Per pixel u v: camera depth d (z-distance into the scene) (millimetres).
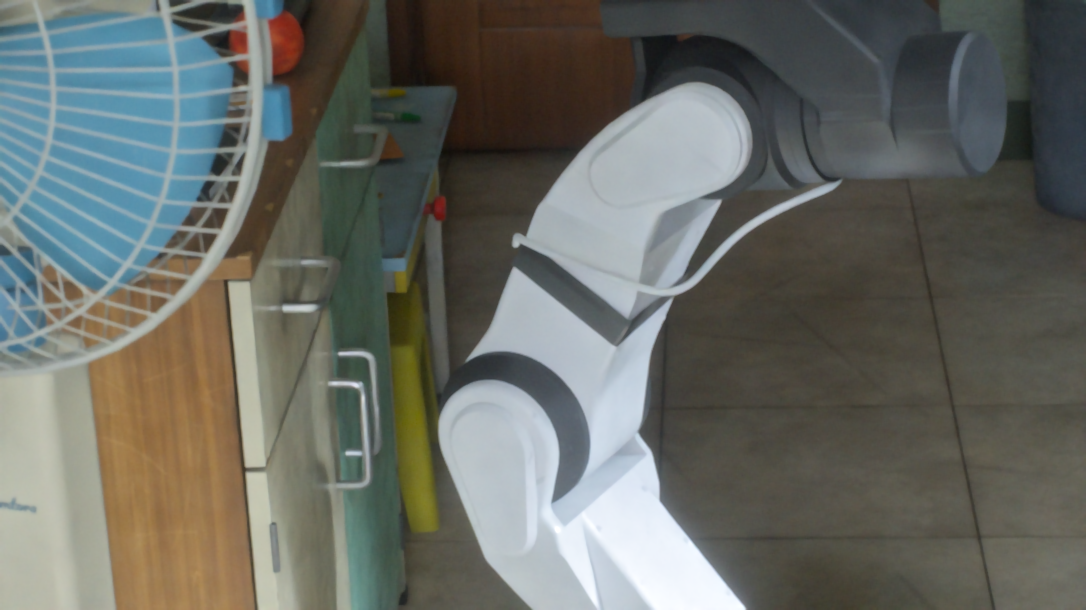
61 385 1651
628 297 2186
